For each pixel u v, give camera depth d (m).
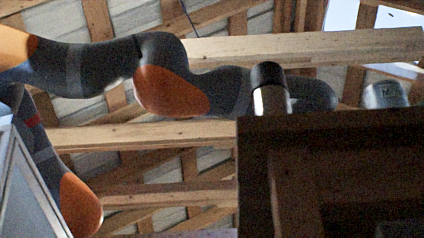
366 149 0.993
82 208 1.966
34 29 3.740
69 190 1.974
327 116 0.970
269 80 1.219
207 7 4.243
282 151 0.979
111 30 3.988
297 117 0.971
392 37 3.075
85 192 2.000
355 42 3.063
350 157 0.984
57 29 3.823
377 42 3.055
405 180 0.952
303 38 3.097
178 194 4.020
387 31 3.104
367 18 4.539
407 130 0.966
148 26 4.175
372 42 3.058
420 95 4.851
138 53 1.479
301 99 1.568
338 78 5.150
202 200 4.002
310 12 4.724
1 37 1.430
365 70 4.928
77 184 2.005
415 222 0.645
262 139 0.970
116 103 4.465
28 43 1.452
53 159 2.013
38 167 1.979
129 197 4.022
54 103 4.223
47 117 4.223
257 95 1.209
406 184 0.947
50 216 1.291
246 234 1.189
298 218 0.900
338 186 0.950
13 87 1.497
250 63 3.083
